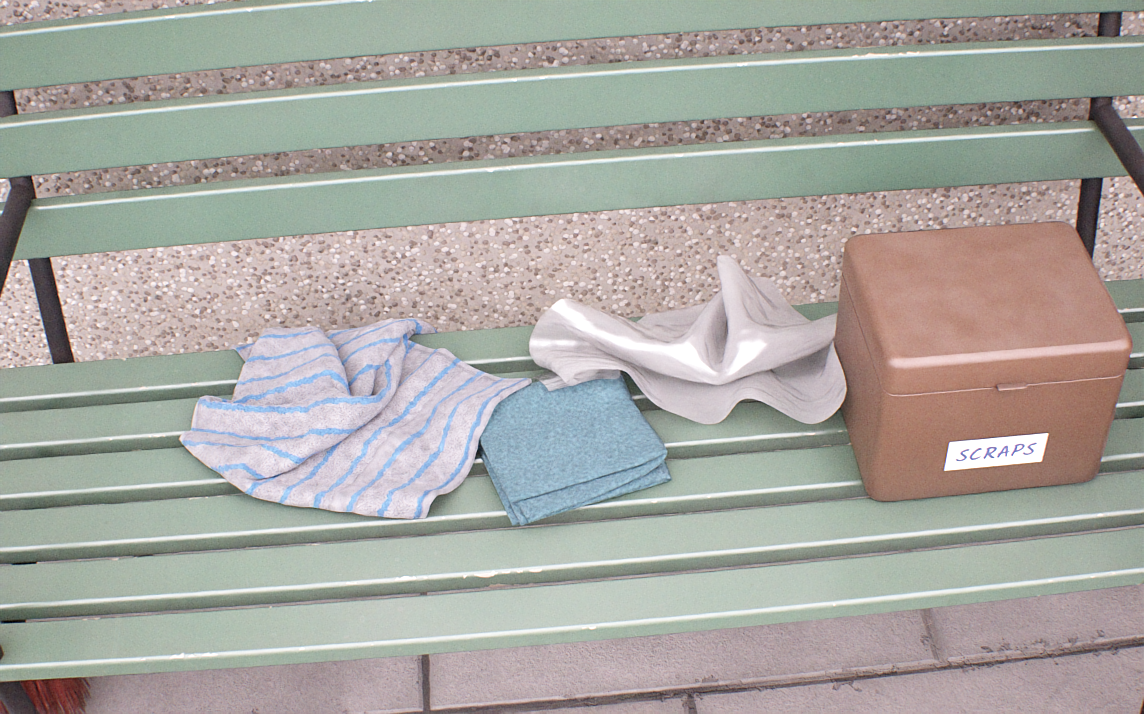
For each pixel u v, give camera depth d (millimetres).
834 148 1528
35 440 1496
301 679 1823
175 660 1298
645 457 1419
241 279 1724
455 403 1481
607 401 1473
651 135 1639
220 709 1793
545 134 1629
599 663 1826
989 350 1287
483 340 1579
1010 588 1320
